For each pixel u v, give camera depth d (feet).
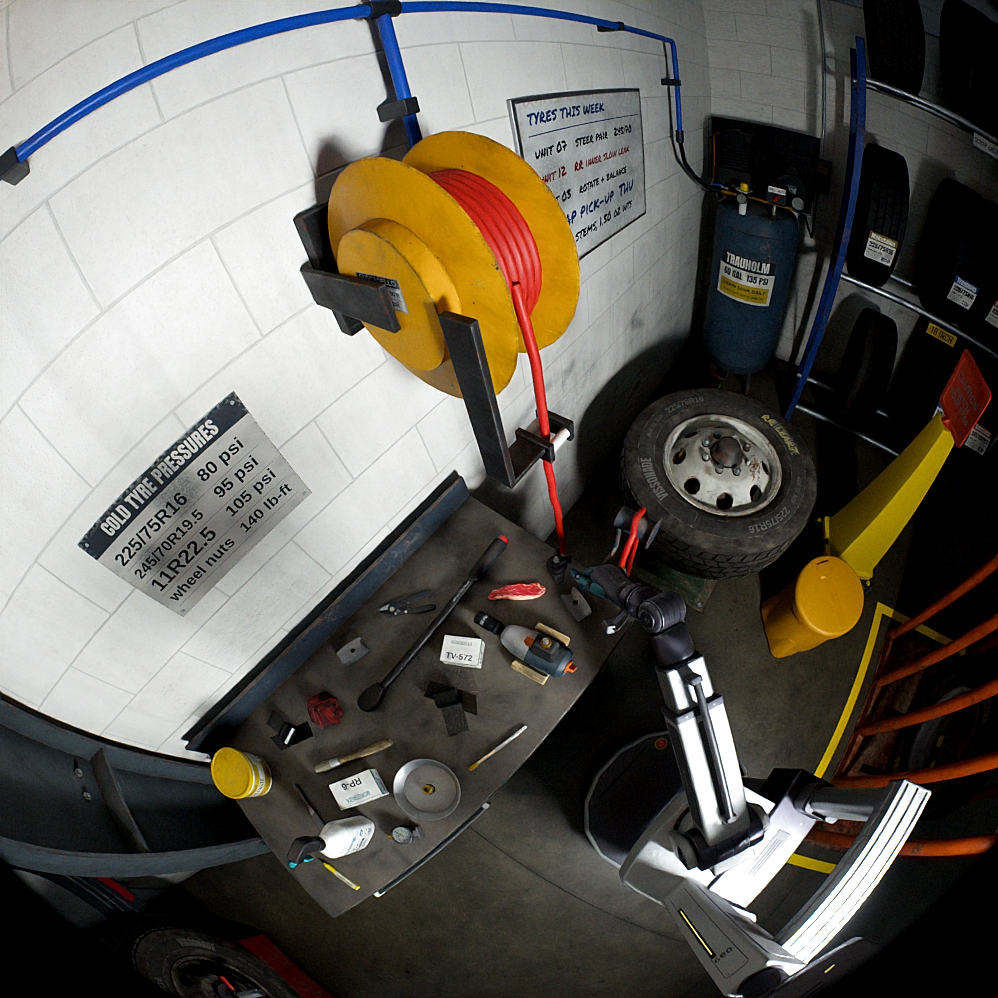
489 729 2.430
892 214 3.169
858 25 2.235
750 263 5.828
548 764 4.151
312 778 2.197
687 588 5.360
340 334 2.406
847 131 4.071
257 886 2.538
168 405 1.693
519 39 2.259
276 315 2.023
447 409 3.482
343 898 1.387
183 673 2.138
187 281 1.550
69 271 1.029
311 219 1.821
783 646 4.156
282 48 1.271
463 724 2.478
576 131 3.171
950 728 1.688
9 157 0.429
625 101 3.531
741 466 3.879
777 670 4.217
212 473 2.018
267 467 2.317
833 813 1.051
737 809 1.332
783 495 3.582
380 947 1.961
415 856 1.721
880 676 3.286
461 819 1.938
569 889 2.699
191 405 1.803
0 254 0.672
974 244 2.239
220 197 1.493
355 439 2.827
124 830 0.877
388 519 3.428
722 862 1.140
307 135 1.666
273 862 2.983
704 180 6.580
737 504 3.773
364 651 2.939
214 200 1.476
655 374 7.996
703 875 1.315
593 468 7.076
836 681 3.715
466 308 1.516
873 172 3.150
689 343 9.457
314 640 2.972
